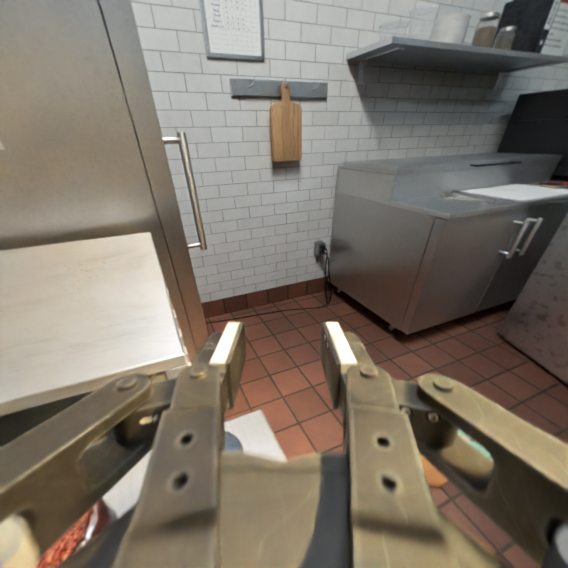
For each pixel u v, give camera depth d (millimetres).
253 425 314
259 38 1205
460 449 78
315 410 1244
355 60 1402
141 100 625
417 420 78
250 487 52
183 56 1147
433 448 79
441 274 1332
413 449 53
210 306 1859
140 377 84
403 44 1168
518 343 1521
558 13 1693
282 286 2007
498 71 1742
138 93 617
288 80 1336
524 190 1456
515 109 1855
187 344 1041
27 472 54
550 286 1330
